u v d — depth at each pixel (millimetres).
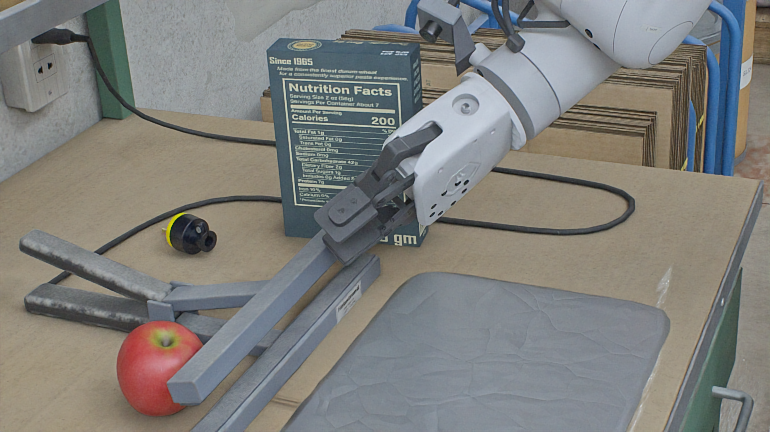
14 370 1028
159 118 1520
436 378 975
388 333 1038
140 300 1049
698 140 2309
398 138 943
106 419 958
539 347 1006
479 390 956
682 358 987
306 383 987
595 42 947
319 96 1139
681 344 1005
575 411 925
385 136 1138
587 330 1025
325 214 966
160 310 1035
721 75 2611
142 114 1422
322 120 1149
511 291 1091
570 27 995
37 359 1042
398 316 1063
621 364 977
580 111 1656
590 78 1006
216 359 894
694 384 1000
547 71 988
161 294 1045
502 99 980
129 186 1345
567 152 1630
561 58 990
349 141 1151
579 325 1033
